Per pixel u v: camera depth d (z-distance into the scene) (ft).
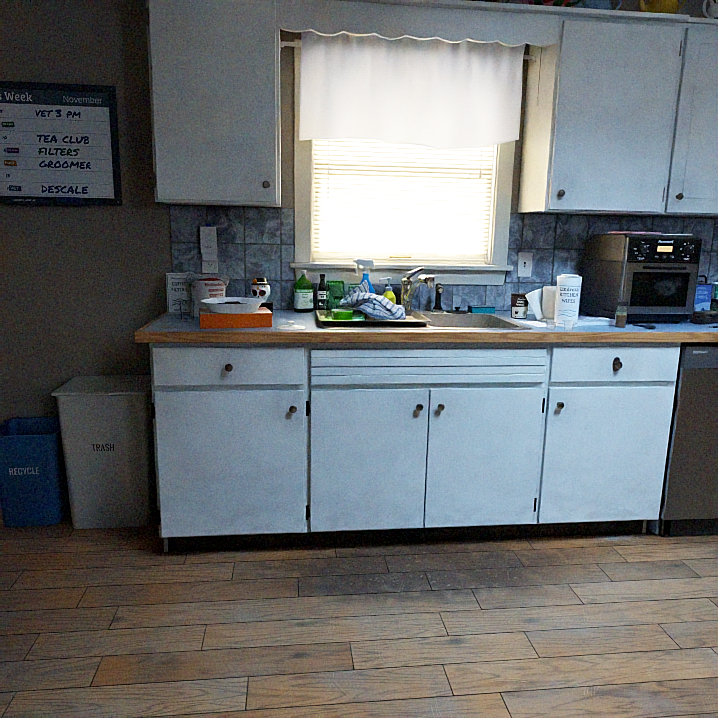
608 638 6.412
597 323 8.238
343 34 8.229
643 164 8.356
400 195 9.177
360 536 8.241
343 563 7.770
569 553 8.126
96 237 8.743
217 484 7.537
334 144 8.909
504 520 8.093
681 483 8.278
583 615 6.796
